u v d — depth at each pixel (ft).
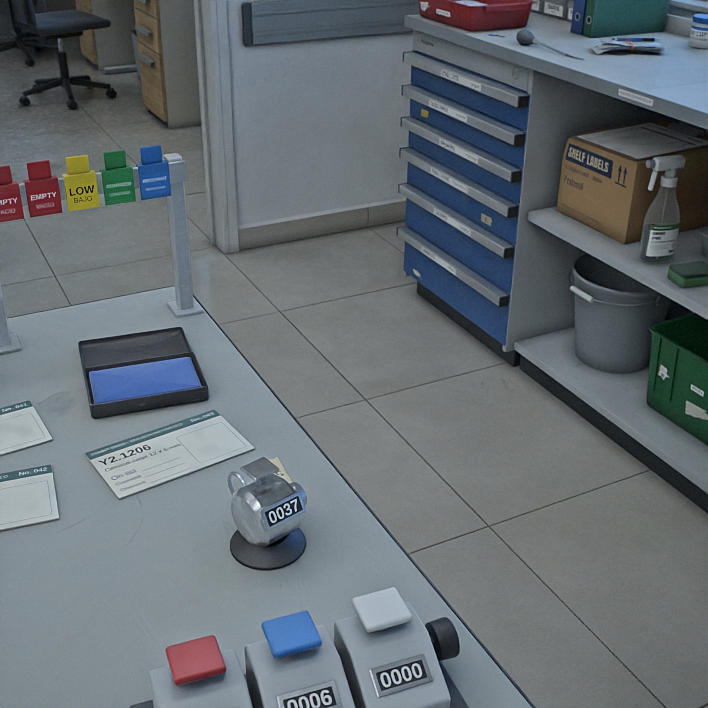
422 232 9.879
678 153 7.569
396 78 11.586
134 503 2.486
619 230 7.669
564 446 8.010
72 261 11.313
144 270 11.098
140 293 3.604
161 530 2.392
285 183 11.533
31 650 2.035
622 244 7.668
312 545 2.349
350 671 1.866
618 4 8.166
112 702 1.916
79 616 2.126
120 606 2.156
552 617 6.261
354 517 2.446
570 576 6.609
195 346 3.241
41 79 18.297
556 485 7.531
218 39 10.318
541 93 7.811
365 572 2.265
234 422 2.830
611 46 7.588
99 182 3.086
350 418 8.361
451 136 8.976
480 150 8.591
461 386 8.857
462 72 8.508
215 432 2.768
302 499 2.320
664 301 8.006
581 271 8.629
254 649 1.850
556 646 6.037
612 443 8.054
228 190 11.183
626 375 8.415
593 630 6.160
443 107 8.807
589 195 7.908
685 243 7.704
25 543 2.341
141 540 2.357
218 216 11.438
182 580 2.234
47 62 20.956
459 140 8.867
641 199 7.518
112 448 2.692
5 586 2.207
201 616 2.132
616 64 7.273
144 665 2.003
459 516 7.182
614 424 8.021
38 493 2.505
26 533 2.374
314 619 2.128
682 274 6.907
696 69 7.169
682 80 6.835
